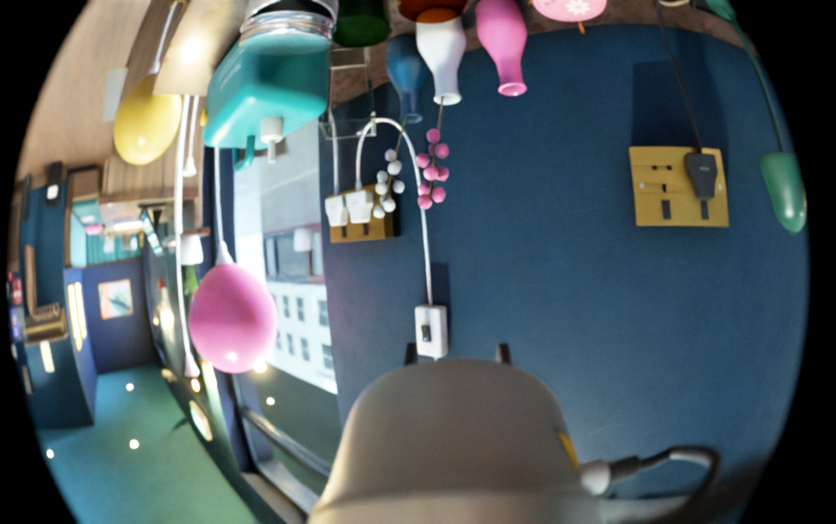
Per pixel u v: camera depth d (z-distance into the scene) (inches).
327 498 2.25
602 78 13.46
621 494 14.09
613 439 14.82
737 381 9.08
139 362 158.75
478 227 19.49
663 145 11.94
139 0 23.49
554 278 16.87
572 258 16.12
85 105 41.15
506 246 18.50
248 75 11.54
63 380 60.68
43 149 33.99
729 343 9.84
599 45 13.04
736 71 6.31
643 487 13.08
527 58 16.00
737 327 9.43
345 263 27.19
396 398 3.49
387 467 2.66
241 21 11.64
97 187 88.38
